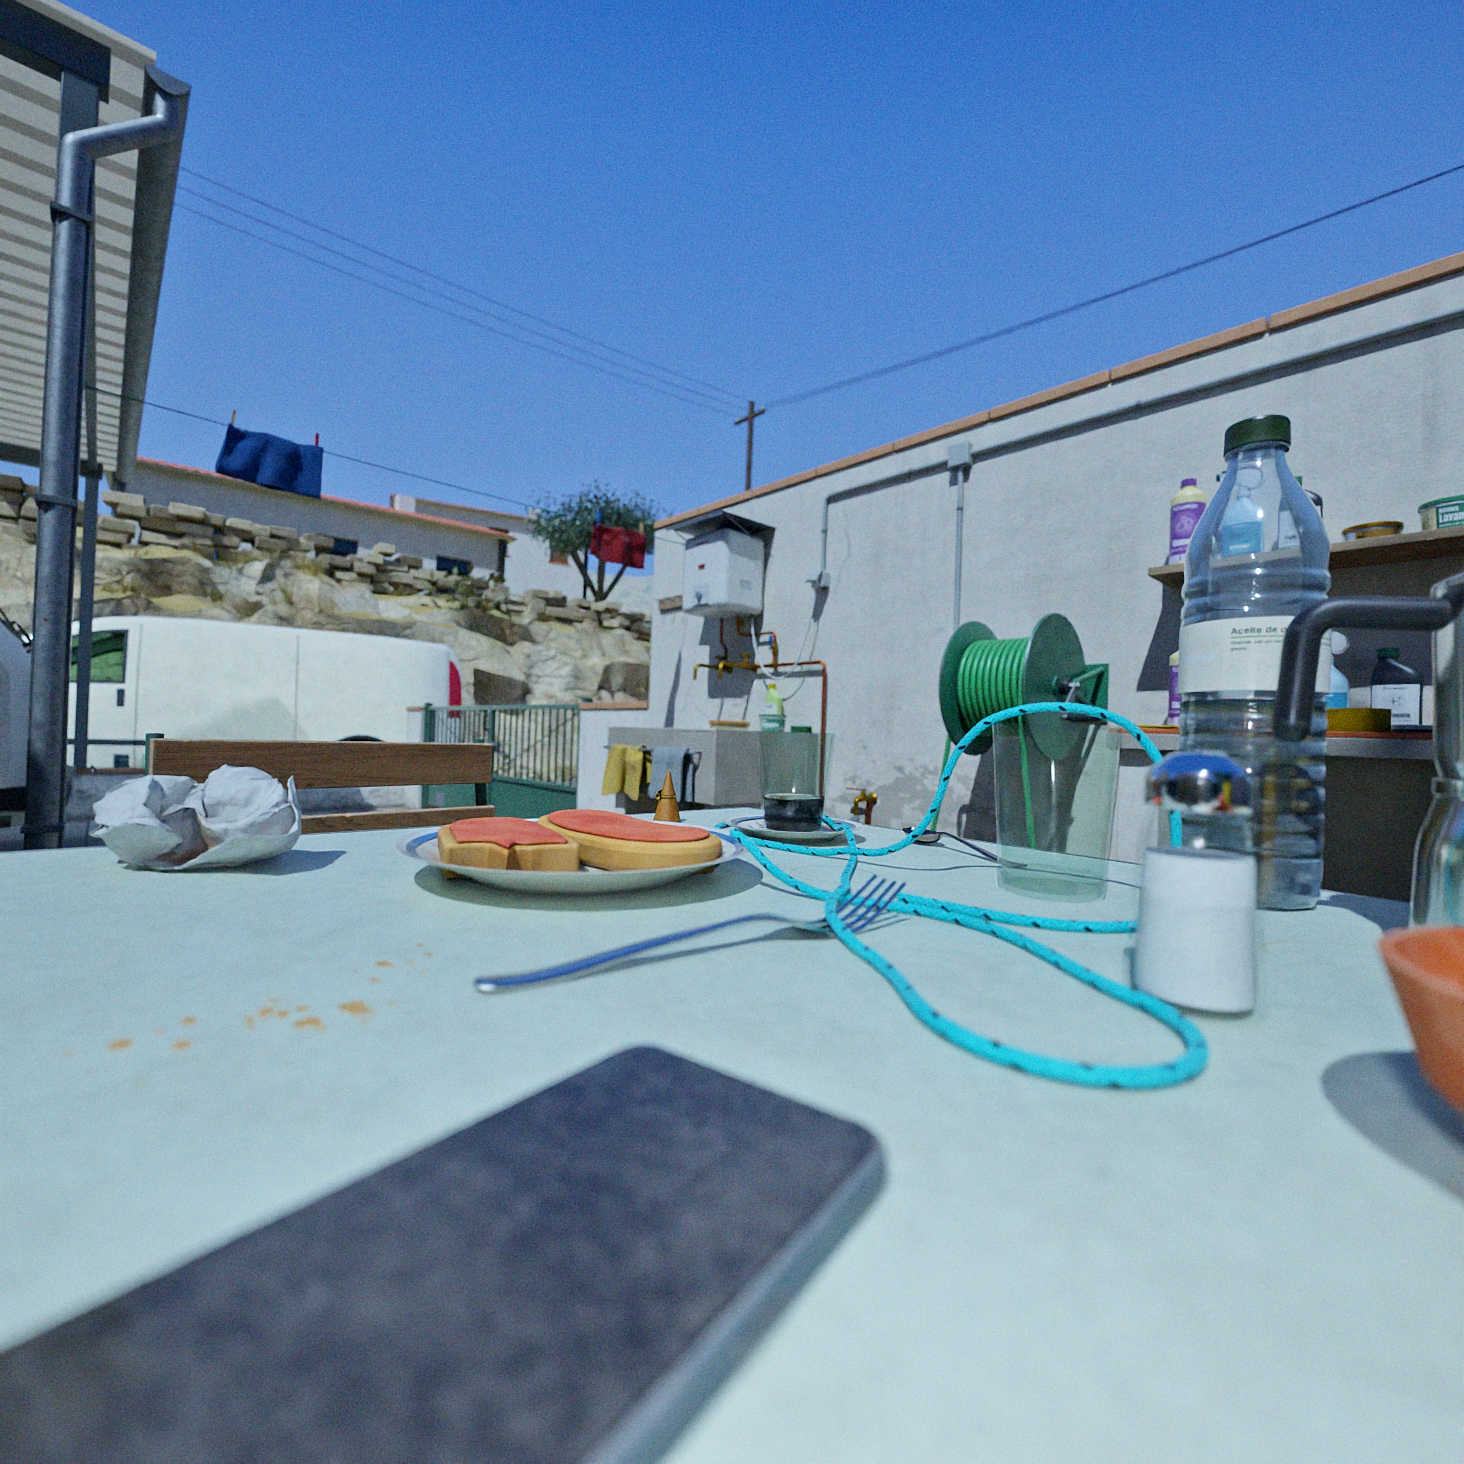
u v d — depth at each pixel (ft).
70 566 6.433
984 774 7.914
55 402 6.168
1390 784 5.412
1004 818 7.725
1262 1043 0.686
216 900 1.088
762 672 10.603
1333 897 1.402
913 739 8.615
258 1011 0.678
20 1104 0.502
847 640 9.419
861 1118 0.528
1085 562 7.164
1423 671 5.292
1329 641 1.271
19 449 16.545
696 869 1.226
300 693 22.415
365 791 21.884
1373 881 5.468
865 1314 0.347
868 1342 0.331
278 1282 0.313
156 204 8.233
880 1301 0.355
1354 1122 0.542
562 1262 0.332
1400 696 5.037
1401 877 5.349
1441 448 5.249
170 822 1.349
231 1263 0.322
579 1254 0.337
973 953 0.954
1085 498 7.181
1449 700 0.983
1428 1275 0.382
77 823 16.919
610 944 0.939
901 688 8.765
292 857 1.450
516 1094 0.546
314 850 1.538
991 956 0.943
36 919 0.951
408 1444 0.244
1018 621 7.672
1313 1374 0.319
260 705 21.803
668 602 12.295
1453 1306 0.360
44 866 1.277
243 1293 0.306
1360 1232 0.416
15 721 10.132
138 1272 0.355
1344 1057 0.659
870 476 9.214
